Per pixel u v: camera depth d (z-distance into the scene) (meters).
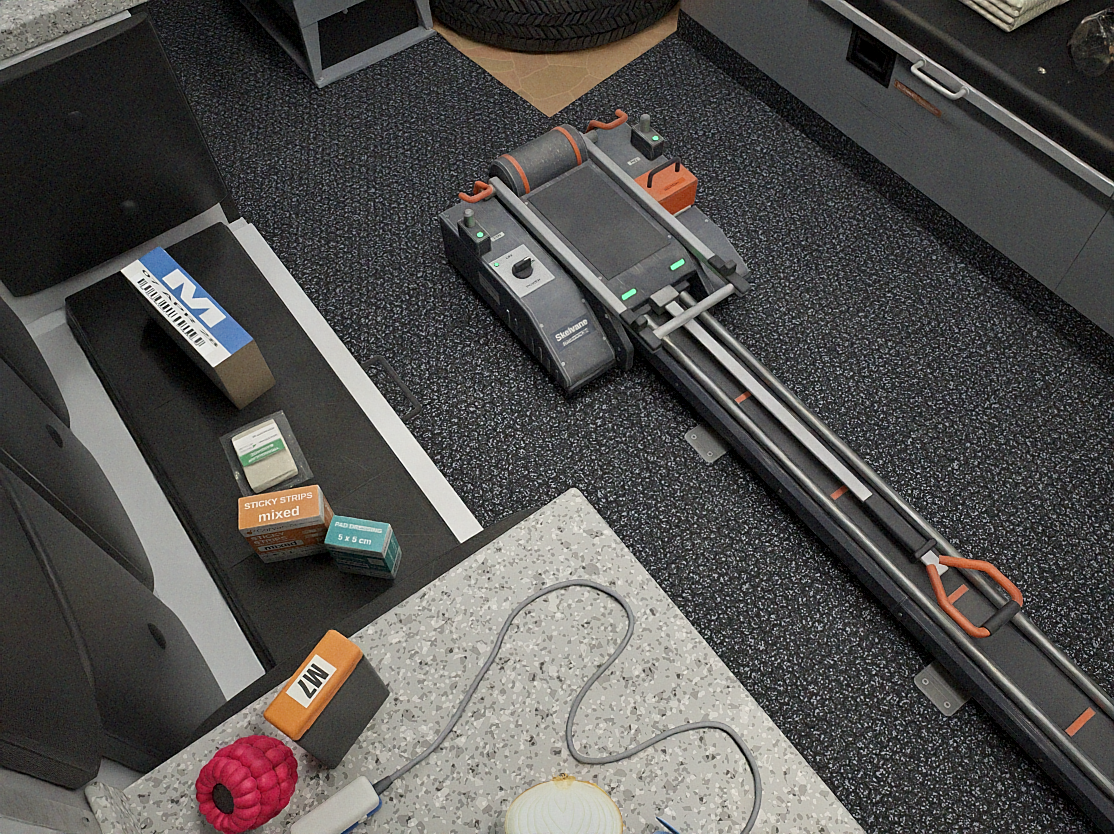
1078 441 1.772
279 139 2.250
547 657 0.716
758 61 2.224
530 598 0.736
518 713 0.694
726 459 1.764
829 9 1.911
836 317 1.937
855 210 2.095
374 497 1.226
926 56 1.741
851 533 1.540
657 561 1.658
